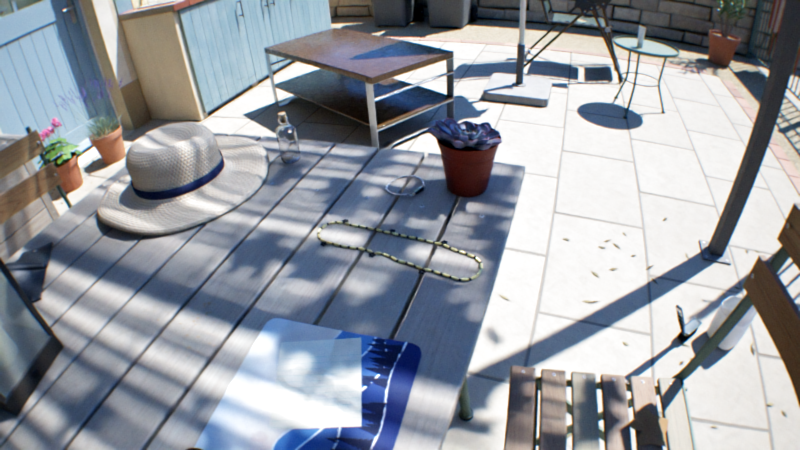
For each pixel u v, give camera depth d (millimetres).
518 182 759
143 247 698
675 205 1889
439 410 442
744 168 1344
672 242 1692
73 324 566
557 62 3573
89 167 2727
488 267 601
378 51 2511
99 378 491
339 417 440
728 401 1108
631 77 3265
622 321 1408
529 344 1383
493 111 2787
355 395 459
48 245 719
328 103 2654
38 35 2354
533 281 1597
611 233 1770
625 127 2538
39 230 2053
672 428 658
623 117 2644
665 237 1721
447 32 4534
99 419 444
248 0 3198
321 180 812
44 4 2313
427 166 822
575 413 713
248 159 857
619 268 1606
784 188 1942
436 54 2384
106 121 2645
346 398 457
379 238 668
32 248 728
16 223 1910
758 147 1271
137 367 504
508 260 1696
